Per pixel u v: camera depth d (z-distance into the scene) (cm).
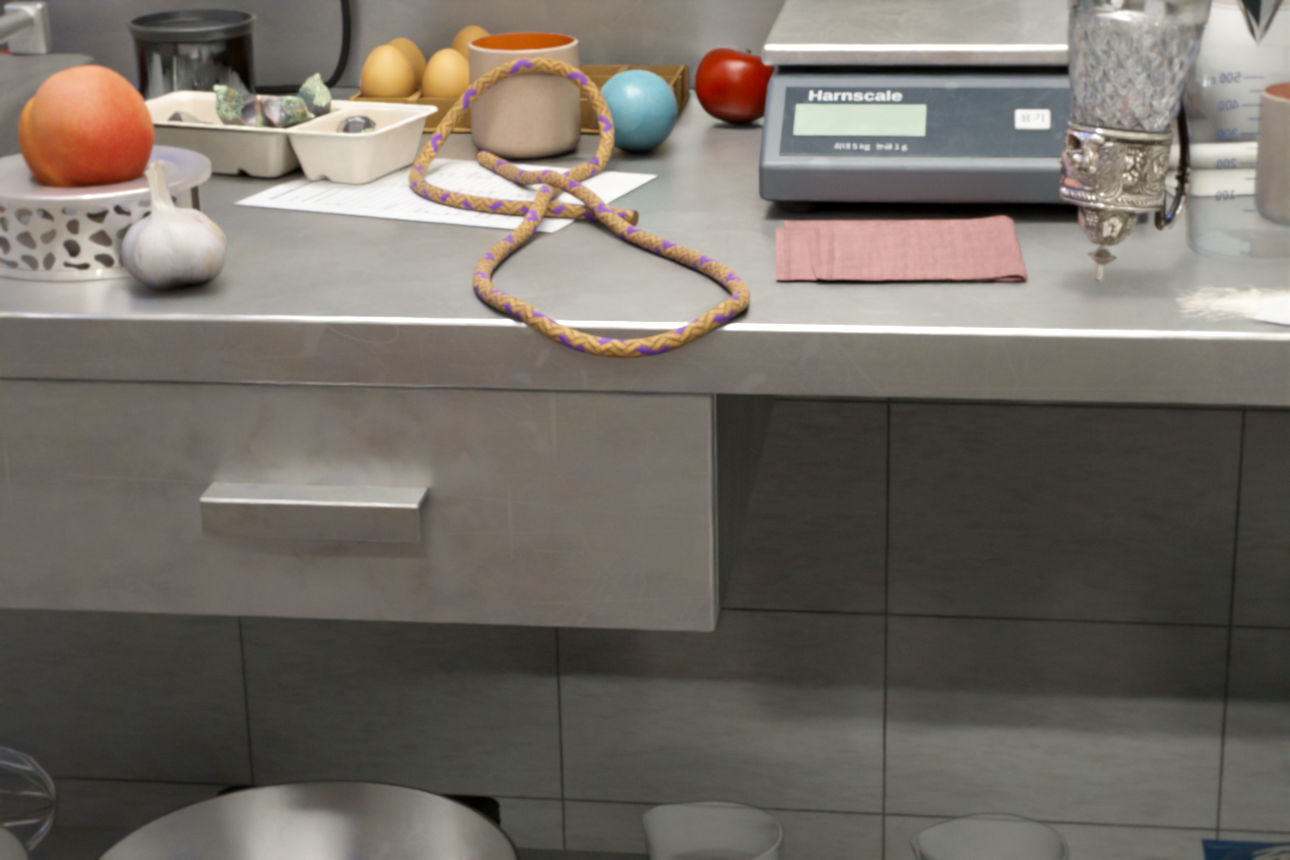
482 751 222.0
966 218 151.7
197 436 137.7
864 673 214.1
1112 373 127.9
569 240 148.5
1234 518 204.7
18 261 142.0
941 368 129.1
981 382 129.0
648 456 134.3
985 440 205.5
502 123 169.5
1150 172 132.8
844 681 214.7
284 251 147.4
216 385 136.5
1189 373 127.3
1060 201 149.5
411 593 139.1
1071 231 147.9
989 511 207.5
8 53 185.6
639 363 131.3
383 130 162.3
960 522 208.2
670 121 170.2
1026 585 209.3
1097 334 127.3
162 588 141.2
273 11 197.6
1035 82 154.4
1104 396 128.3
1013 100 153.2
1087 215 134.8
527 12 194.7
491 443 135.3
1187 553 206.3
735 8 192.3
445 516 137.2
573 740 220.3
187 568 140.5
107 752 227.5
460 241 148.9
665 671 216.7
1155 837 215.5
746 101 178.4
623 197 159.2
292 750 224.7
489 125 170.1
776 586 212.5
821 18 167.2
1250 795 212.9
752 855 221.7
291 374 134.3
